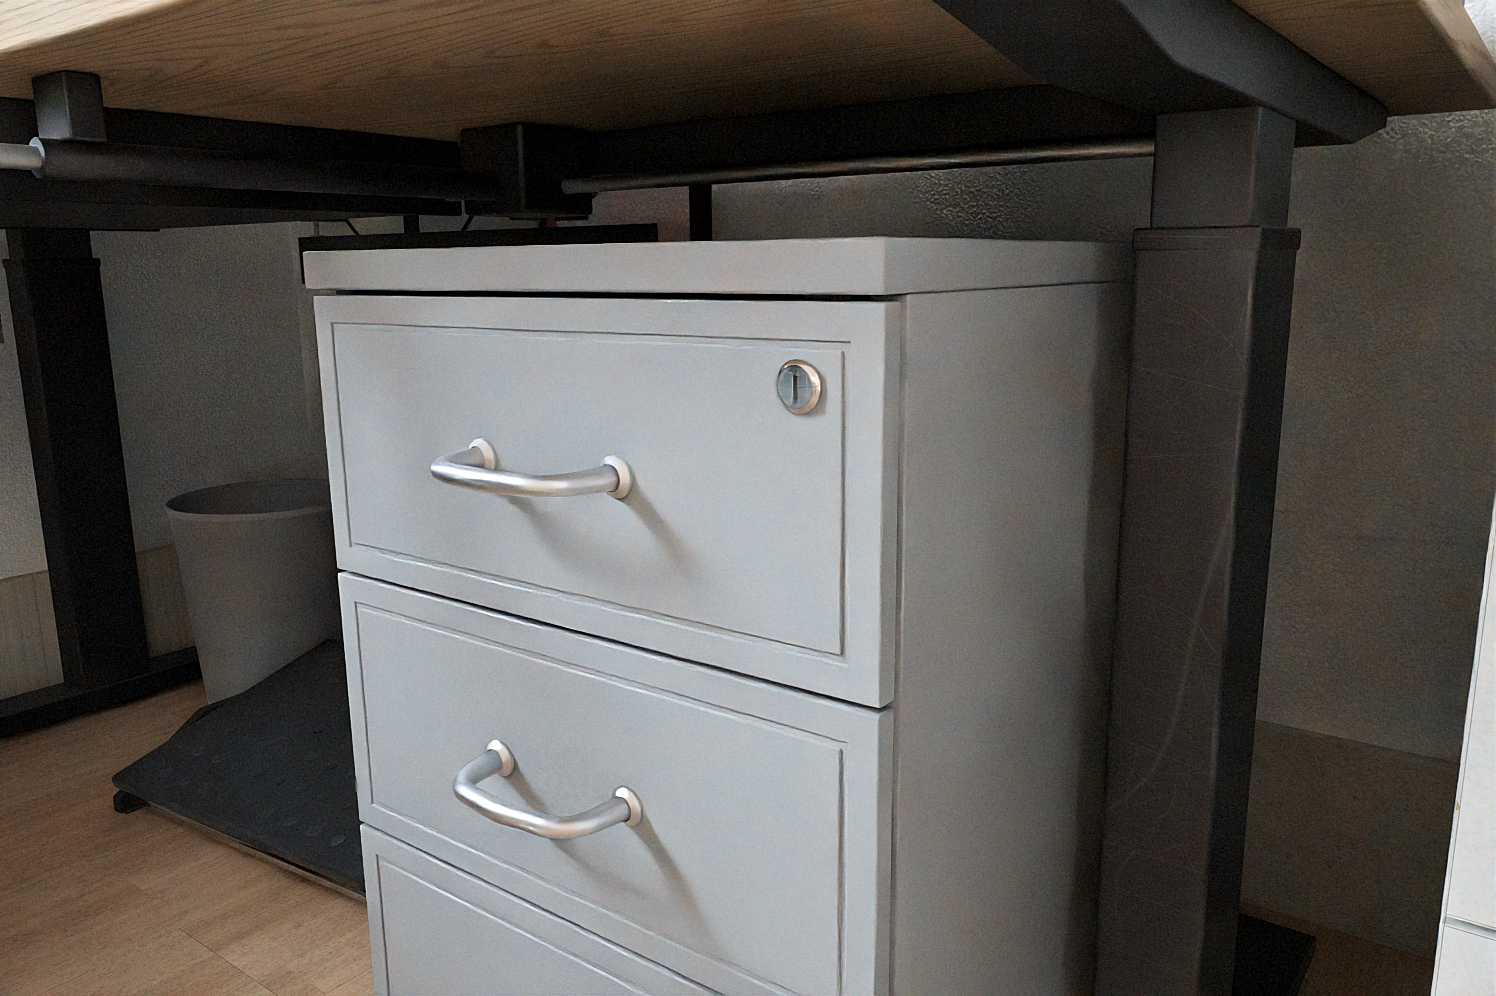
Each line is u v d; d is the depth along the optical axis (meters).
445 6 0.458
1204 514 0.572
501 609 0.601
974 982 0.578
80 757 1.381
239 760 1.202
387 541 0.654
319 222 1.763
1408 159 0.880
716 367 0.485
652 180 0.803
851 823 0.483
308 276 0.650
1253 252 0.538
